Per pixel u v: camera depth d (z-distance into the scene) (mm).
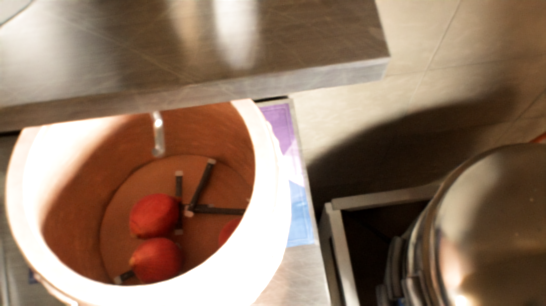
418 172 1518
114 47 329
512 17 852
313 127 1127
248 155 835
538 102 1183
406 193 1339
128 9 340
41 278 576
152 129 843
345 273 1262
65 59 326
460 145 1364
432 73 986
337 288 1537
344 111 1078
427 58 931
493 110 1187
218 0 343
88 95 316
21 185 588
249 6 341
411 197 1335
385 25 820
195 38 331
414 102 1088
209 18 337
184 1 343
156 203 798
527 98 1155
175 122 838
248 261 583
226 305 631
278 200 611
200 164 895
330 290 1535
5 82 320
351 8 340
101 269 815
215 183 880
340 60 325
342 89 990
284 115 945
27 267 843
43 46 330
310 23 336
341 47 328
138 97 324
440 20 829
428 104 1107
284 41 330
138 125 822
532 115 1248
